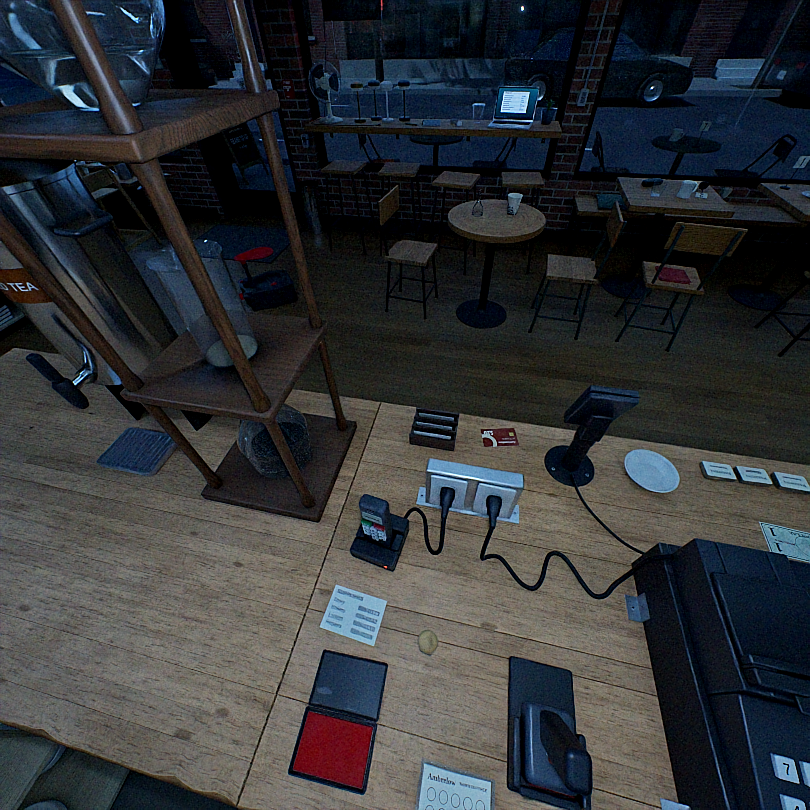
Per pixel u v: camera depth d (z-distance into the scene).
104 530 0.739
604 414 0.665
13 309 2.837
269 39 2.997
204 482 0.811
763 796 0.373
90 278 0.611
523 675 0.551
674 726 0.497
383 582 0.660
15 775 0.813
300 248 0.540
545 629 0.605
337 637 0.603
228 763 0.504
